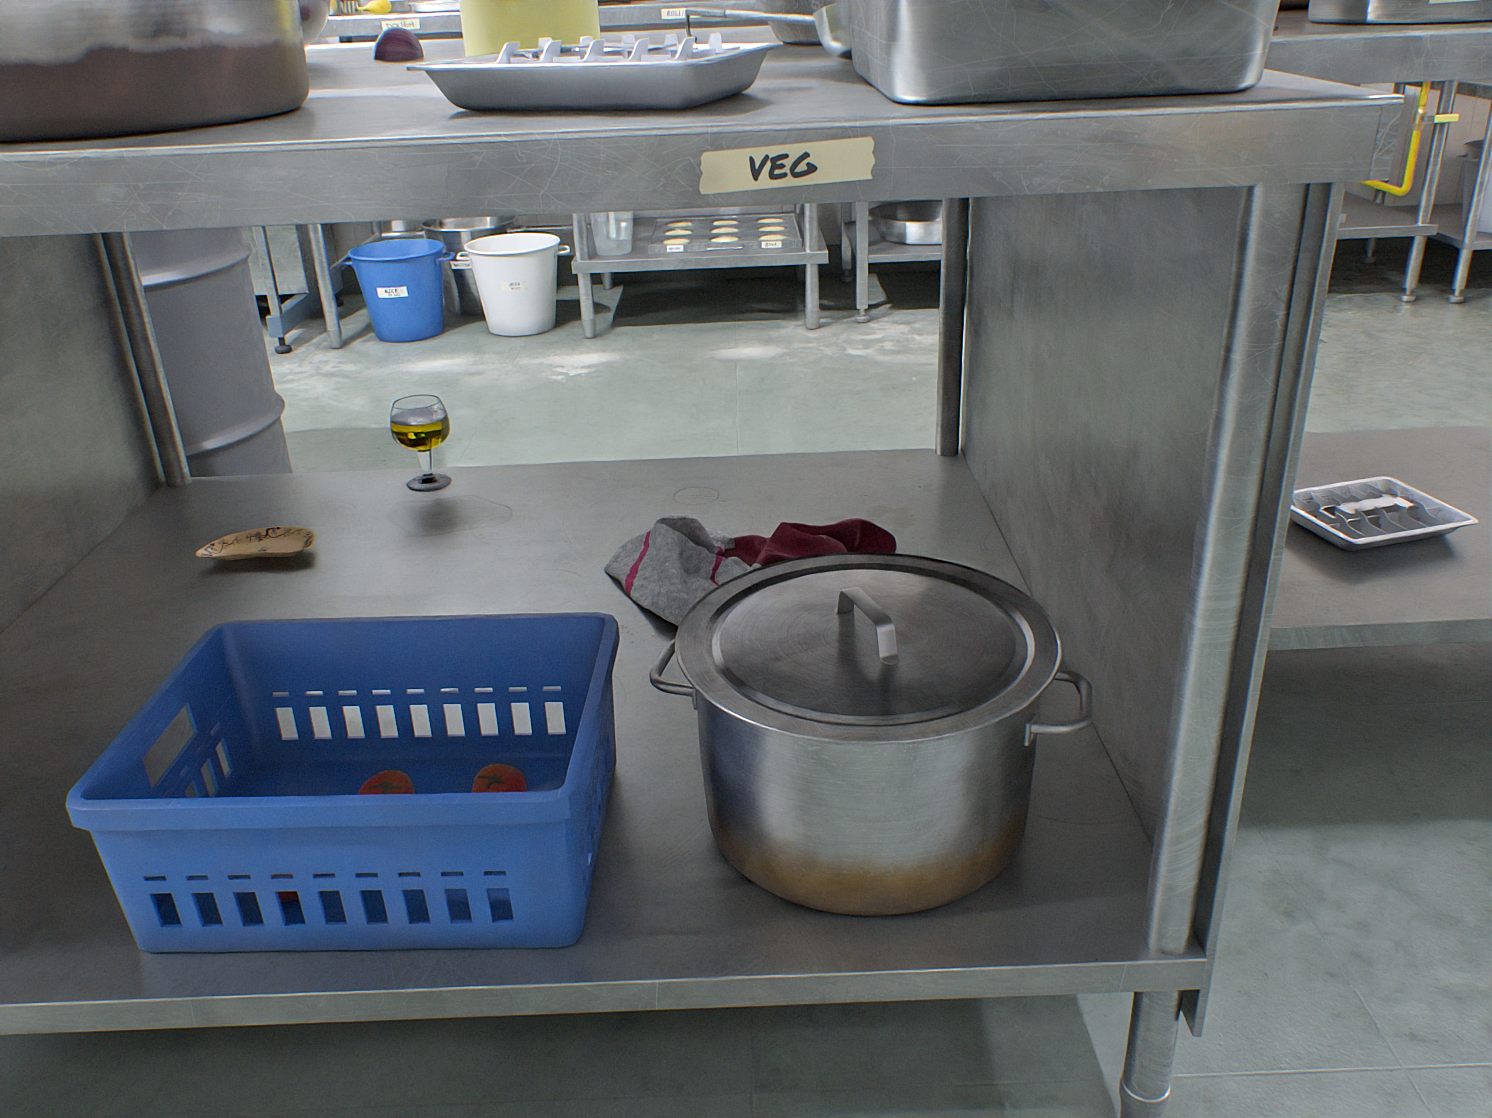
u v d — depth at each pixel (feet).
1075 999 4.008
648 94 2.412
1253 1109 3.604
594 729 3.334
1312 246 2.438
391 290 11.312
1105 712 4.017
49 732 4.358
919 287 12.785
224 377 7.080
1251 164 2.248
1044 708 4.255
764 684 3.272
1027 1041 3.861
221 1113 3.730
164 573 5.512
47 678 4.703
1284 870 4.529
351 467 8.664
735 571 5.109
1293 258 2.419
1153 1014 3.288
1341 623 4.708
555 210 2.267
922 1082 3.735
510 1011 3.217
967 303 6.177
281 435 7.716
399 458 8.790
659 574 4.976
